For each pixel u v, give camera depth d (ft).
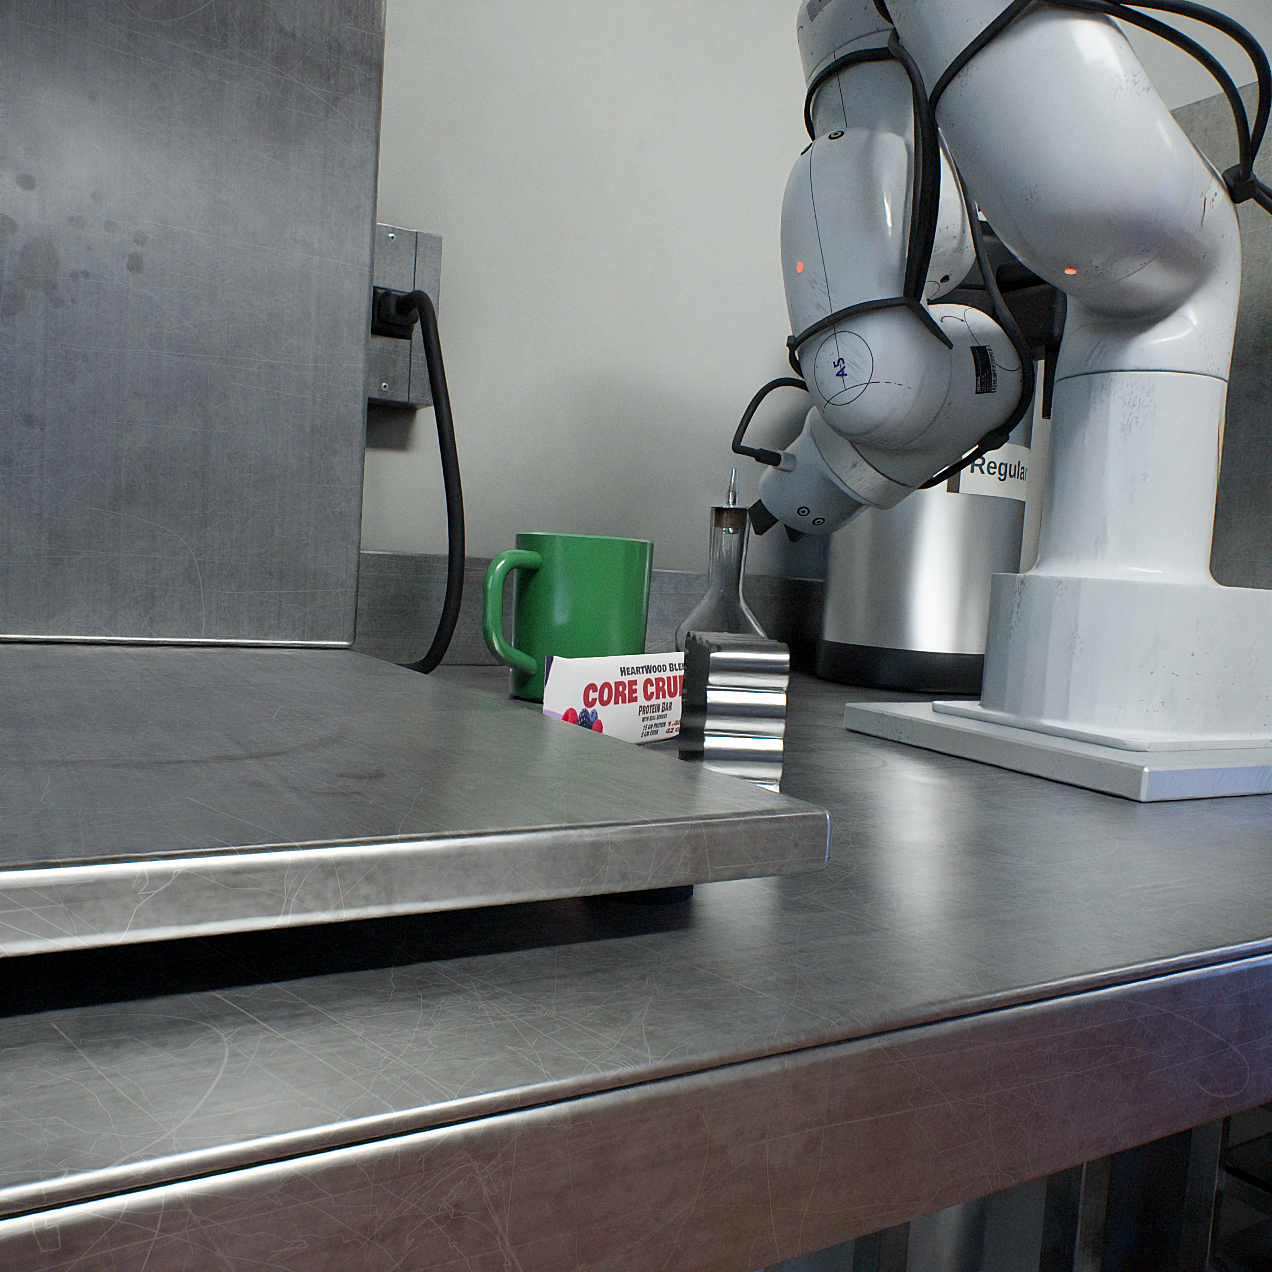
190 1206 0.497
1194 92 4.015
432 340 2.260
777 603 3.174
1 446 1.643
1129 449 1.750
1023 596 1.803
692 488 3.094
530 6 2.728
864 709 1.969
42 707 1.103
